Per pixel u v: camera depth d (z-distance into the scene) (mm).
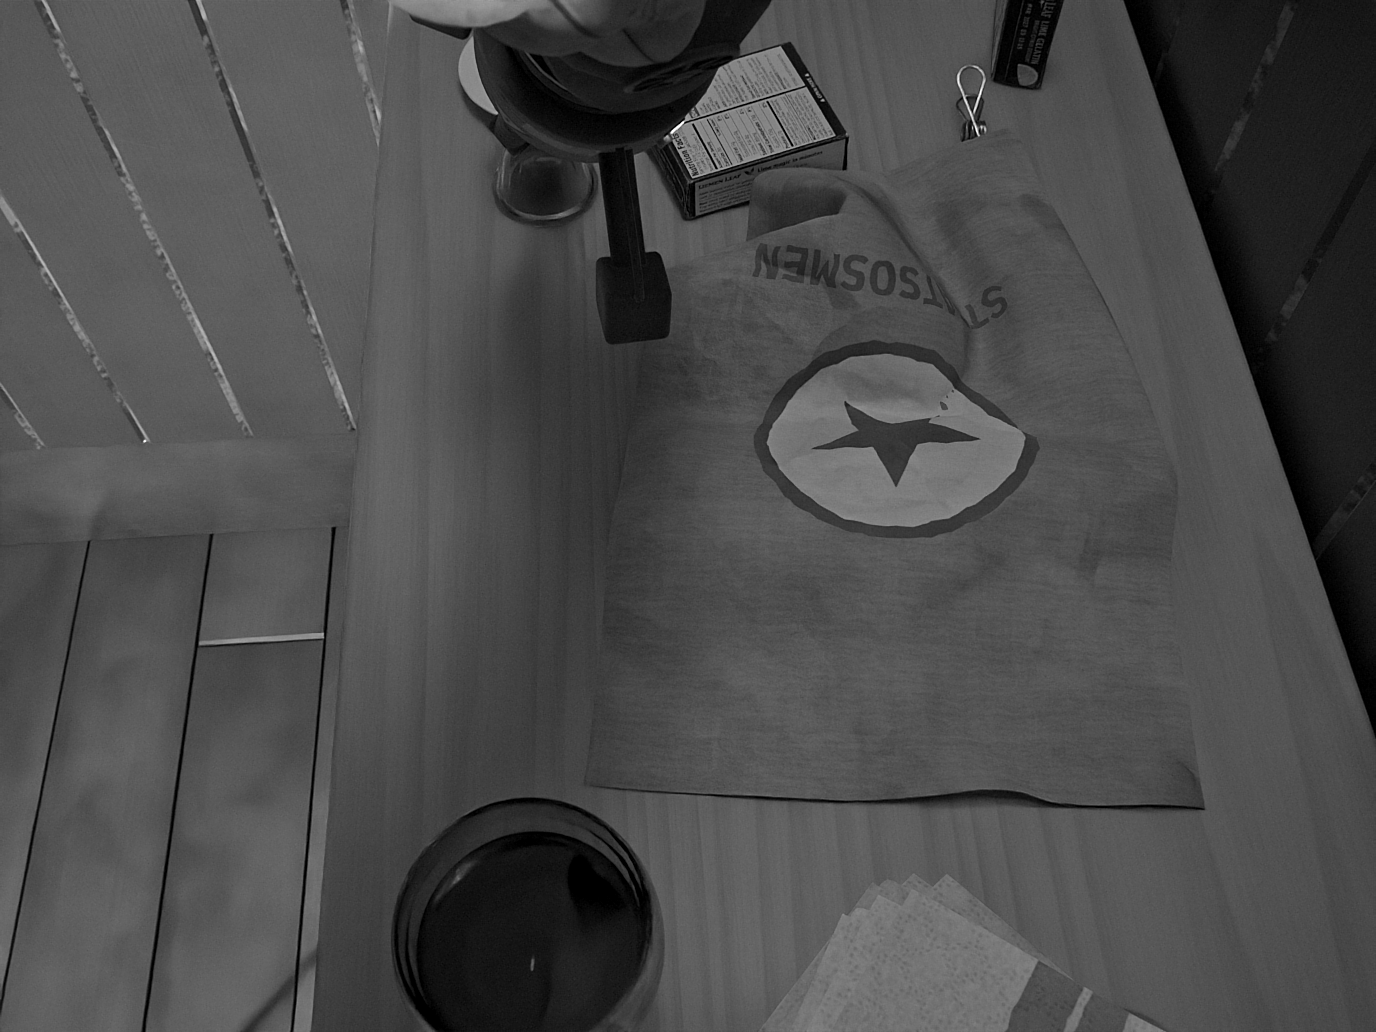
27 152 998
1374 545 560
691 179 671
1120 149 720
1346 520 582
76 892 1244
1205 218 709
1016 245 656
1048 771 540
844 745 544
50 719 1331
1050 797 532
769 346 624
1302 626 575
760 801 536
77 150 999
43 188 1028
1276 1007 496
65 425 1275
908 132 726
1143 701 555
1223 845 527
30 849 1267
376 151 1019
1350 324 570
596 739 548
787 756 541
